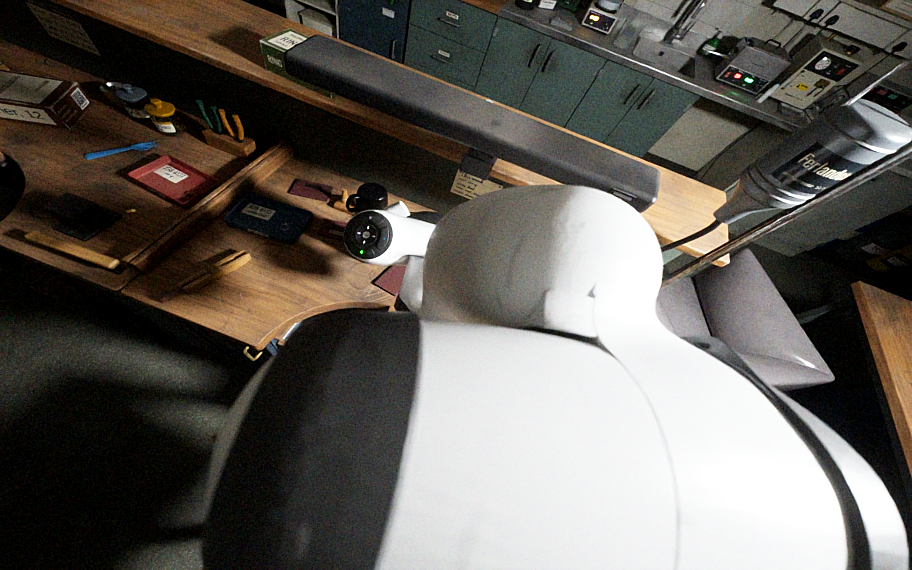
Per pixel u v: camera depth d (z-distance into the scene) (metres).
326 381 0.083
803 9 1.928
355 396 0.081
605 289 0.139
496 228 0.148
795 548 0.090
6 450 1.253
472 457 0.079
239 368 1.552
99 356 1.465
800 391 1.881
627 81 2.152
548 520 0.076
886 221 2.580
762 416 0.114
